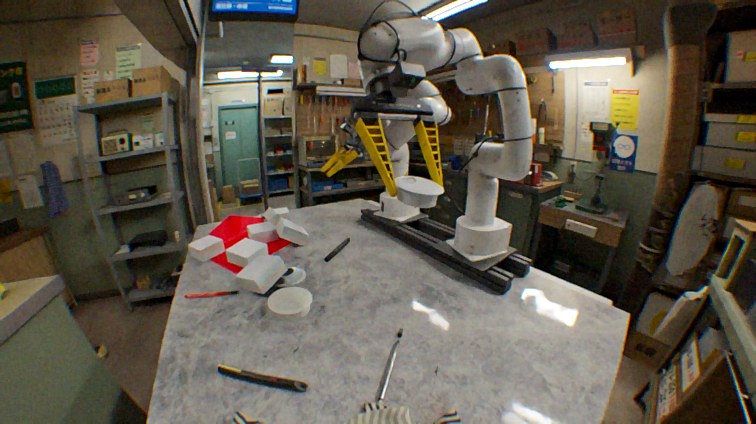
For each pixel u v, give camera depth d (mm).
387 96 376
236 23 1851
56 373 192
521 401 234
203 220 1659
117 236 1282
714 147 541
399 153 810
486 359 323
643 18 788
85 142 1013
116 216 1254
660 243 778
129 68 1075
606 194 1327
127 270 1361
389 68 372
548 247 1808
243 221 858
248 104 4386
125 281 1357
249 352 334
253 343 356
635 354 778
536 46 1377
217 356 311
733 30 412
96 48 886
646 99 939
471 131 2411
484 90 463
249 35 2208
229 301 462
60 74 785
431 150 376
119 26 933
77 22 749
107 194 1172
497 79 397
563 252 1659
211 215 1709
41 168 837
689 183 708
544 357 299
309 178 2238
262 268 499
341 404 260
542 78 1591
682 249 663
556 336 336
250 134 4634
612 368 233
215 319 398
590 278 1323
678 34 510
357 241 804
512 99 395
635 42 785
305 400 261
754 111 435
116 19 902
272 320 423
